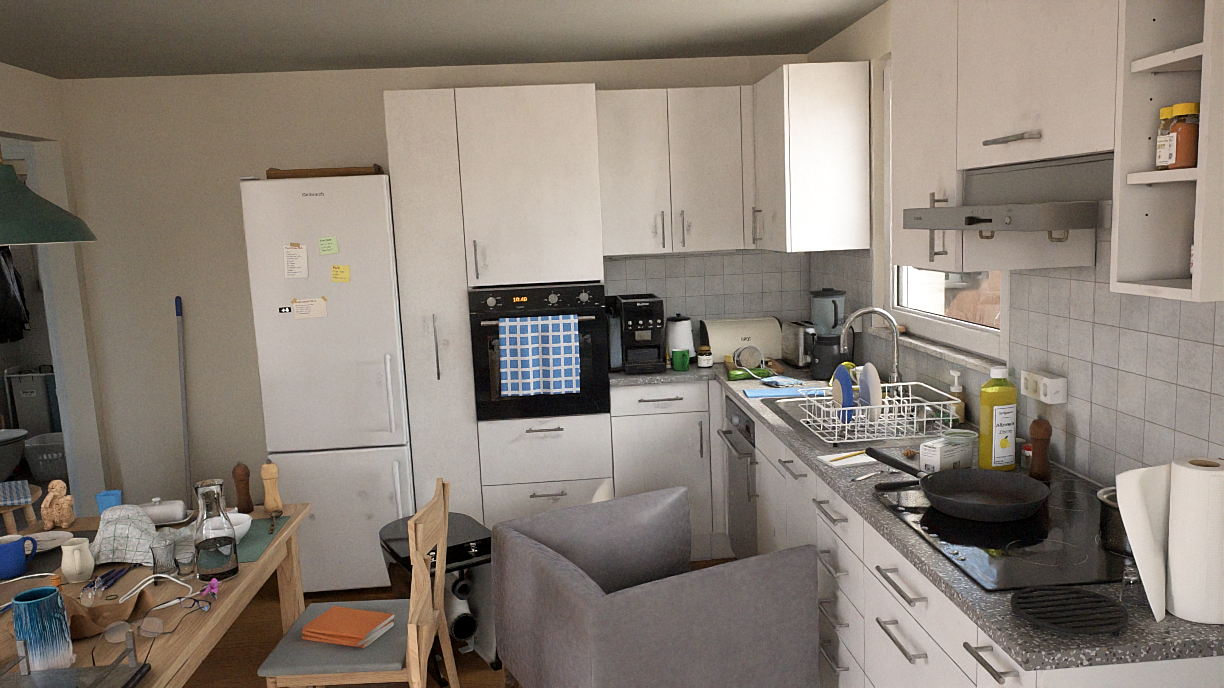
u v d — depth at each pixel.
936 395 3.139
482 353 3.944
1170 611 1.515
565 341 3.890
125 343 4.424
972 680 1.665
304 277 3.777
